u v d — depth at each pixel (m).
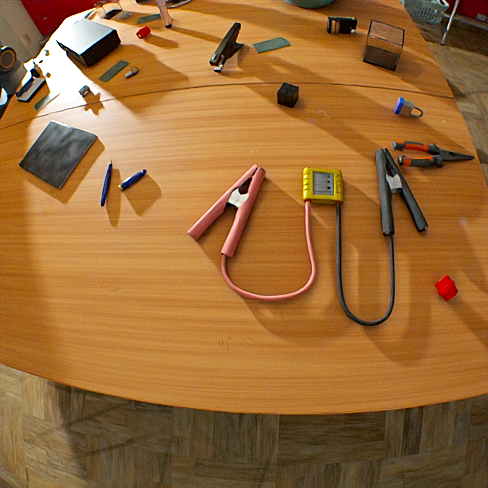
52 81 0.872
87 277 0.612
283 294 0.565
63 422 1.222
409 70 0.728
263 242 0.601
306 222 0.590
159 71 0.799
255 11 0.872
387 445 1.083
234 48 0.793
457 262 0.549
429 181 0.611
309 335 0.537
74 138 0.735
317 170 0.615
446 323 0.514
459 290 0.530
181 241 0.617
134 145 0.711
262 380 0.520
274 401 0.506
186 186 0.657
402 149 0.620
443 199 0.594
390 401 0.482
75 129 0.747
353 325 0.535
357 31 0.800
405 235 0.578
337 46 0.775
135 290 0.593
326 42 0.784
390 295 0.534
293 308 0.556
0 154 0.785
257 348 0.539
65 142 0.735
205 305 0.572
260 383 0.518
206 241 0.612
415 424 1.096
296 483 1.071
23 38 1.999
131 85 0.792
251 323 0.554
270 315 0.556
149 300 0.584
